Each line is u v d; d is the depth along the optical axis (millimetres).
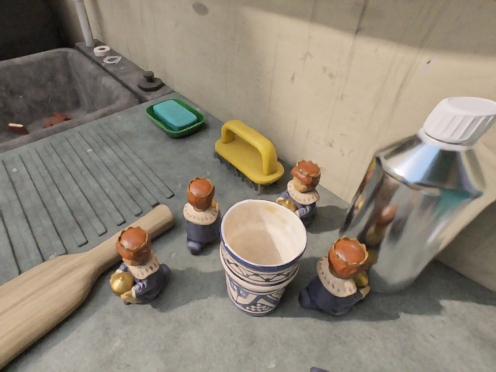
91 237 430
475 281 378
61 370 312
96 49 950
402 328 332
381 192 284
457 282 370
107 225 445
